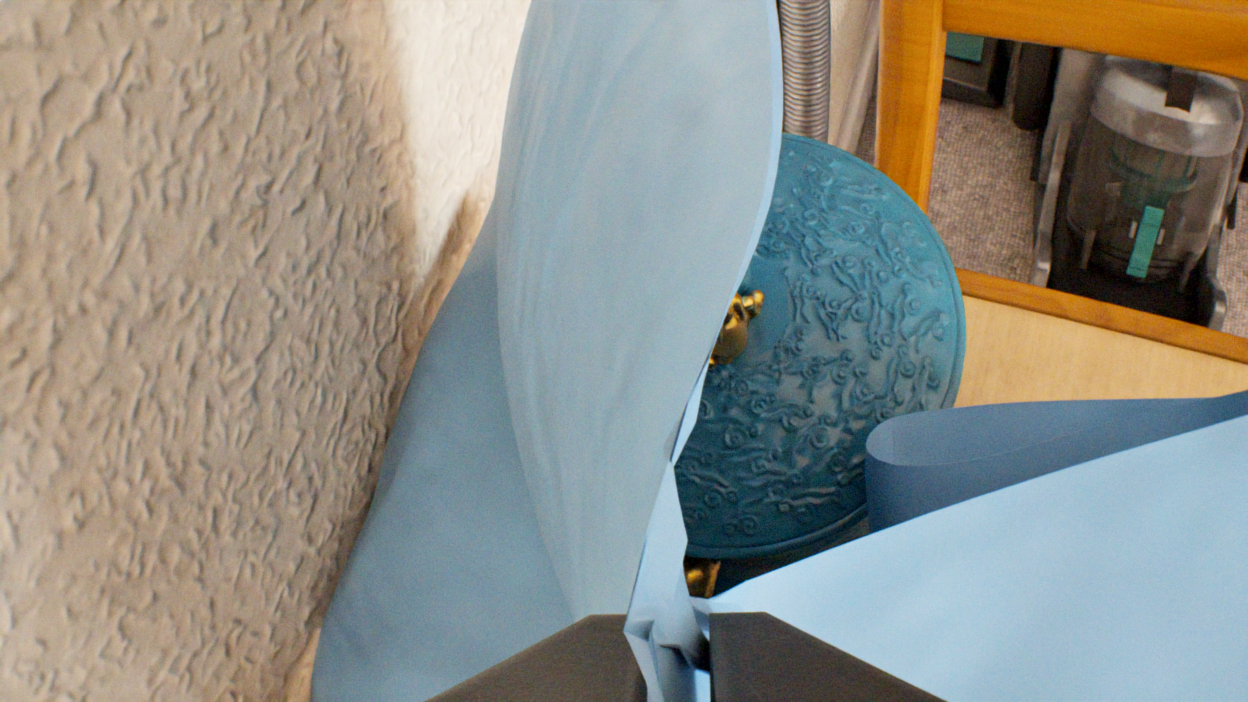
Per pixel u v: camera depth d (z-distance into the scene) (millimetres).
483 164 392
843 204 214
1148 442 168
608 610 90
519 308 179
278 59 268
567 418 126
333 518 349
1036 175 1054
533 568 311
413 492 334
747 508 199
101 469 240
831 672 64
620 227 115
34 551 223
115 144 221
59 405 223
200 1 235
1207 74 861
